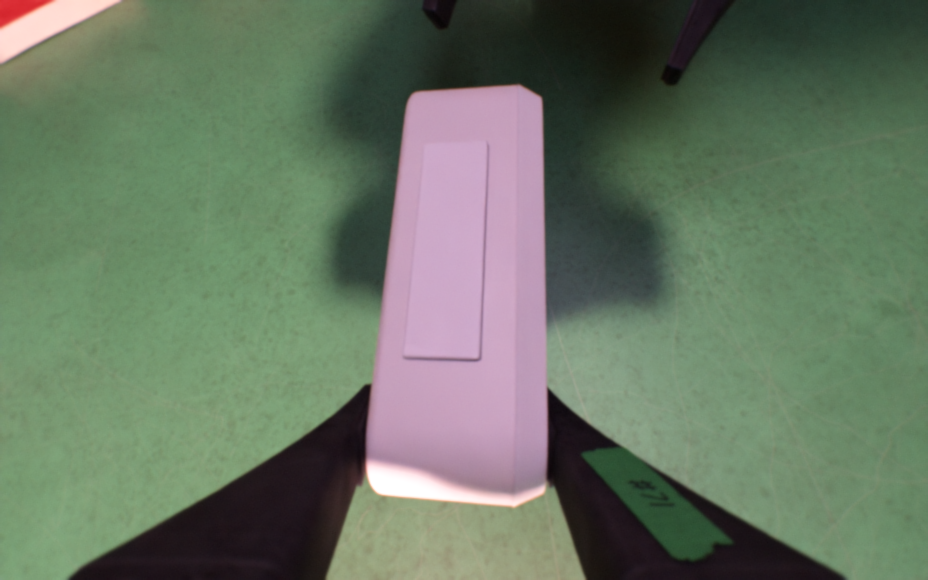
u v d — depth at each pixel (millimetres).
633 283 193
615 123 225
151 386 200
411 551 165
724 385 174
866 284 183
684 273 193
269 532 71
